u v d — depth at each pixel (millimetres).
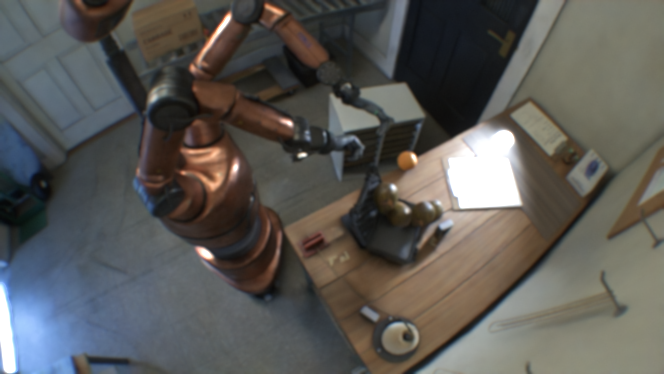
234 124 583
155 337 1563
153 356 1503
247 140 2291
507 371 420
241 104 551
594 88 1116
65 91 1853
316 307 1716
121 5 419
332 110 1829
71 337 1484
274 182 2117
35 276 1656
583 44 1063
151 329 1585
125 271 1753
